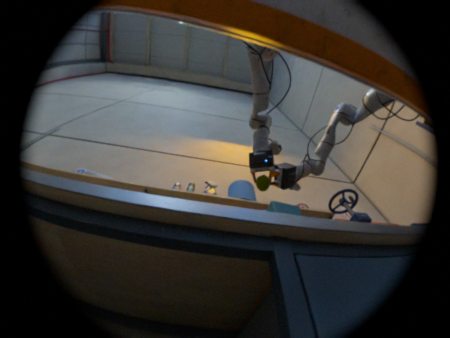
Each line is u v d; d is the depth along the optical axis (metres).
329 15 0.197
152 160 1.824
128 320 0.625
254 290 0.495
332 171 2.364
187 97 4.966
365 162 2.031
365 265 0.334
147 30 7.256
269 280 0.467
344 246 0.380
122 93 4.242
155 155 1.921
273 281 0.317
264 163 0.722
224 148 2.393
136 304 0.576
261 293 0.505
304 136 3.591
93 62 7.109
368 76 0.200
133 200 0.347
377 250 0.379
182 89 6.056
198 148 2.254
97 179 1.032
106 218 0.338
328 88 3.036
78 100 3.251
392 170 1.631
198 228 0.363
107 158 1.706
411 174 1.408
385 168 1.721
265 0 0.193
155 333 0.651
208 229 0.365
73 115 2.533
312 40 0.185
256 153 0.734
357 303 0.261
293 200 1.649
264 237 0.372
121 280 0.493
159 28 7.422
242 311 0.572
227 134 2.891
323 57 0.193
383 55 0.214
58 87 4.086
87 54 6.596
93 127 2.271
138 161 1.762
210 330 0.660
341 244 0.384
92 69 6.481
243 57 8.019
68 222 0.322
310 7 0.194
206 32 7.529
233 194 1.168
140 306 0.583
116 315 0.628
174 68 8.267
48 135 1.879
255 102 0.786
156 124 2.734
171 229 0.349
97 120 2.502
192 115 3.488
